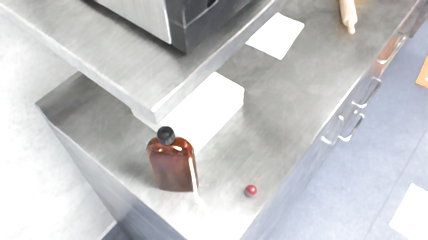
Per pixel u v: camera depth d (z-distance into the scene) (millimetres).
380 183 1778
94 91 1002
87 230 1424
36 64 858
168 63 506
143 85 483
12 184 989
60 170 1117
